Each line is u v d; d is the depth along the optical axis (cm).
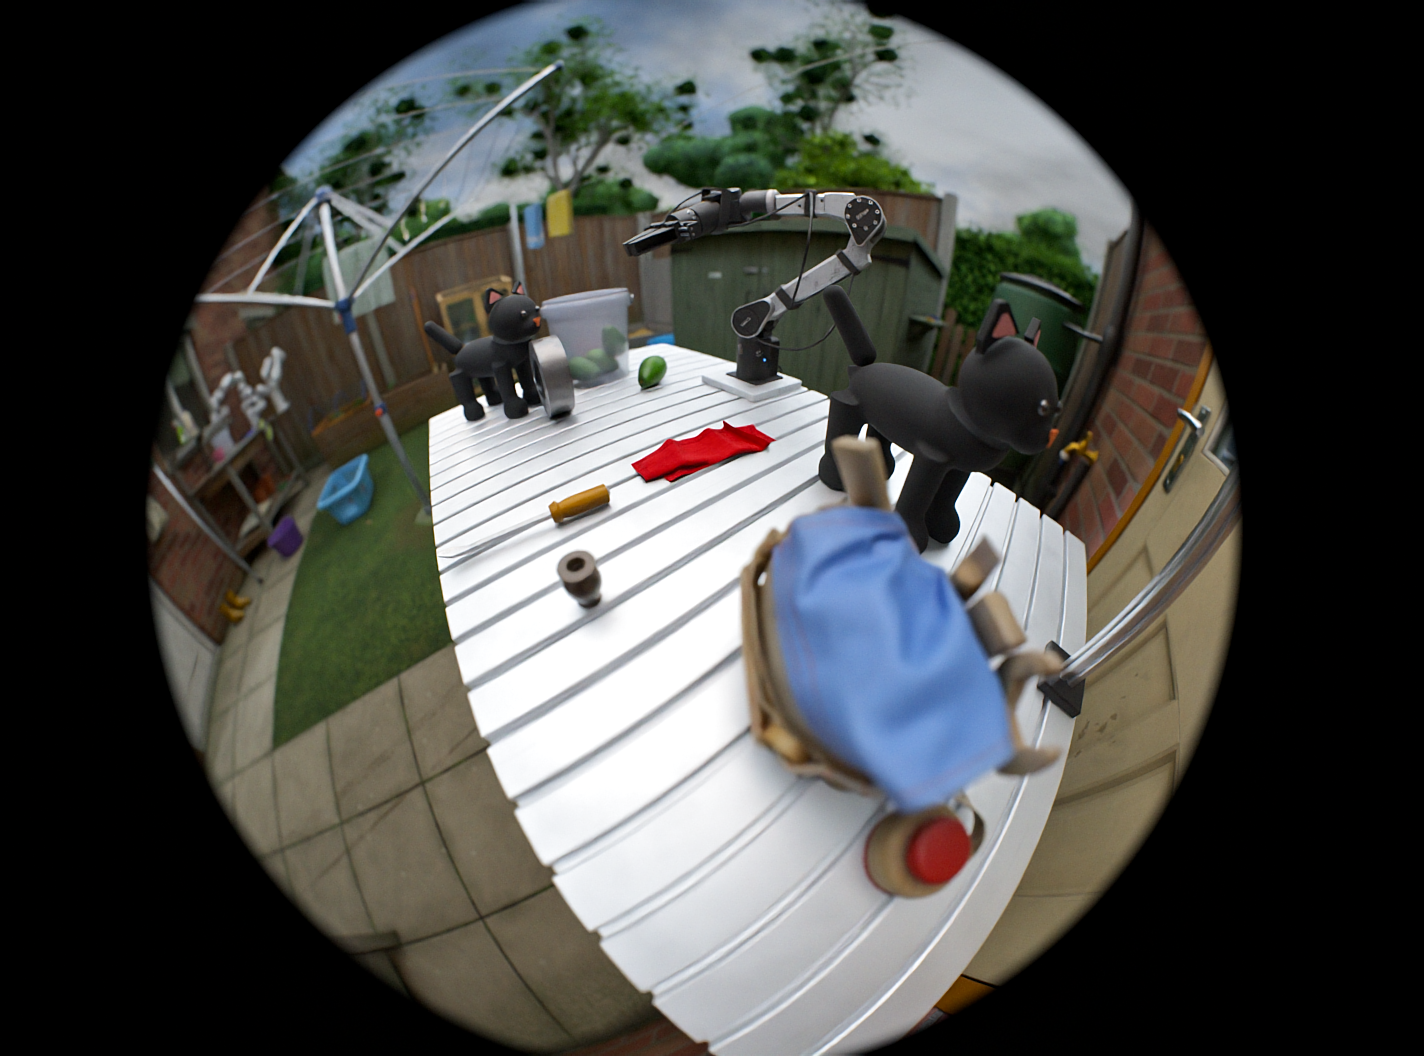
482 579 29.9
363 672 87.4
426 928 30.4
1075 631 21.3
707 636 25.8
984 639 12.0
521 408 57.7
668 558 32.0
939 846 9.5
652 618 27.1
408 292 223.6
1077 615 22.7
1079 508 61.8
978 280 159.9
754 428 50.1
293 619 97.9
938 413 24.0
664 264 354.7
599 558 32.2
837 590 15.5
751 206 41.0
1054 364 84.2
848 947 8.6
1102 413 59.3
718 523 35.4
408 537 145.1
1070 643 20.6
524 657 24.9
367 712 76.3
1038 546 32.1
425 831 53.4
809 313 178.9
